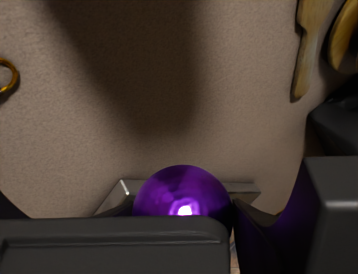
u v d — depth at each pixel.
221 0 0.225
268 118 0.359
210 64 0.261
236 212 0.147
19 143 0.227
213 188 0.148
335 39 0.294
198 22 0.228
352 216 0.052
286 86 0.333
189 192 0.142
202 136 0.324
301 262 0.064
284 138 0.410
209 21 0.232
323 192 0.052
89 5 0.185
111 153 0.278
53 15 0.180
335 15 0.293
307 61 0.308
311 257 0.059
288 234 0.071
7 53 0.182
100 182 0.297
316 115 0.387
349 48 0.314
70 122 0.235
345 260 0.058
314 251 0.058
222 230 0.050
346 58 0.324
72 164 0.265
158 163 0.320
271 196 0.526
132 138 0.277
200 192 0.143
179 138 0.308
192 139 0.319
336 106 0.381
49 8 0.176
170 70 0.246
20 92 0.201
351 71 0.346
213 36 0.243
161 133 0.291
